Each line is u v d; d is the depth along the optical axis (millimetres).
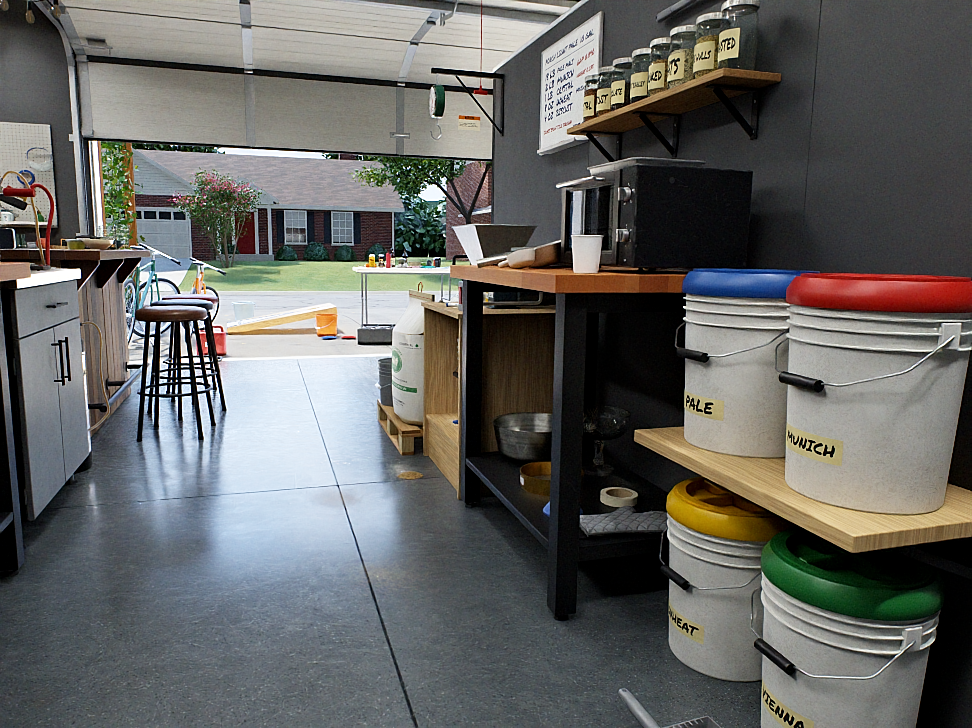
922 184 1410
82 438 2819
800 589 1261
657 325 2375
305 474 3029
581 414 1765
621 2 2539
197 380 5135
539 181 3334
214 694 1529
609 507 2121
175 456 3263
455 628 1810
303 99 5858
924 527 1149
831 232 1639
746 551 1536
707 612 1594
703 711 1495
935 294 1117
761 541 1523
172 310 3458
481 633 1788
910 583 1218
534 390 2772
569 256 2062
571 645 1739
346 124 5996
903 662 1225
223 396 4175
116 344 4204
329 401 4489
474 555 2246
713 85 1811
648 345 2435
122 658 1657
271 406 4324
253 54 5481
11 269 1928
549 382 2785
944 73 1358
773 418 1503
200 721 1441
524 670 1632
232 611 1879
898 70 1454
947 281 1139
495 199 3963
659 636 1785
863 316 1159
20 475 2181
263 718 1453
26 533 2368
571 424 1761
